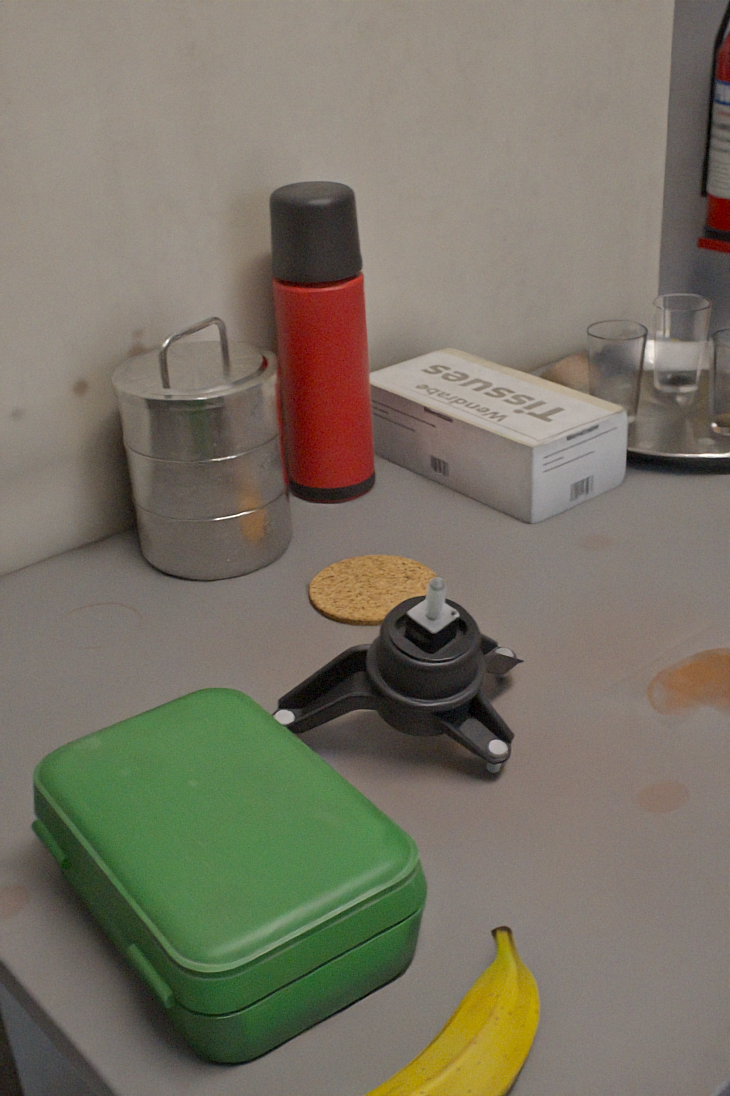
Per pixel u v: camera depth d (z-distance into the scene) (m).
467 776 0.803
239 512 1.006
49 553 1.082
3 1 0.904
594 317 1.454
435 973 0.664
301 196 1.026
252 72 1.055
